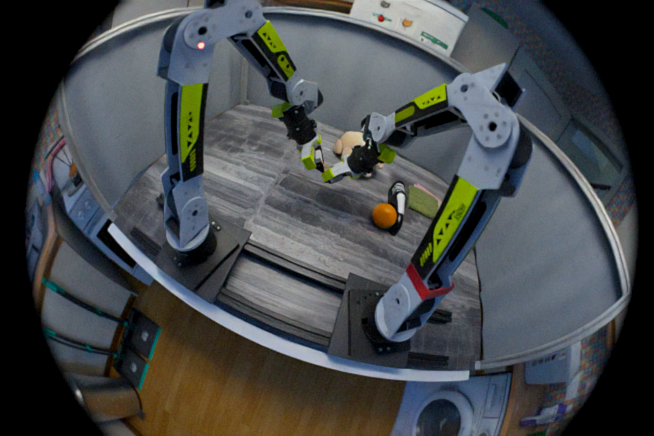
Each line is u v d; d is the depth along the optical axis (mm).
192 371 719
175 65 96
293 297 395
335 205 577
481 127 132
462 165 168
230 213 465
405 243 568
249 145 640
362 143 628
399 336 285
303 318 375
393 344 337
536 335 239
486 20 340
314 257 463
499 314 418
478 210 199
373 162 415
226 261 360
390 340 284
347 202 597
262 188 540
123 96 211
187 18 61
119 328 584
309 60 631
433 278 263
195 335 860
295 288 408
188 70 115
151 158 459
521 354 236
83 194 263
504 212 543
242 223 460
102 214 406
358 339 330
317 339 331
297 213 523
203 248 305
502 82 98
